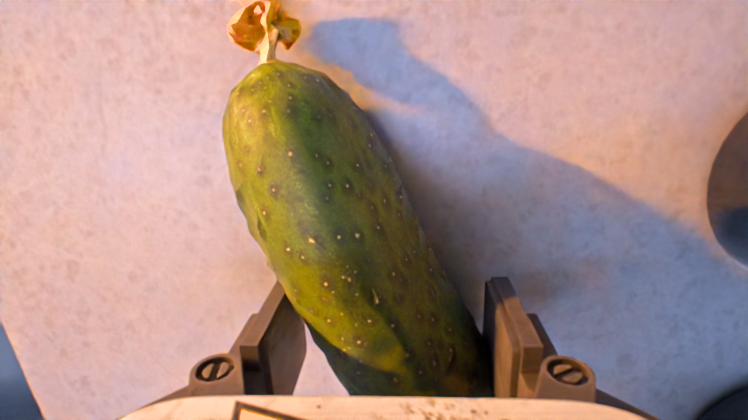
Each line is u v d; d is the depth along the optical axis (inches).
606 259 6.16
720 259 6.08
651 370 6.66
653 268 6.17
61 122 5.99
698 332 6.43
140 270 6.60
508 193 5.96
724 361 6.55
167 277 6.62
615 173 5.80
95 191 6.26
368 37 5.46
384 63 5.54
